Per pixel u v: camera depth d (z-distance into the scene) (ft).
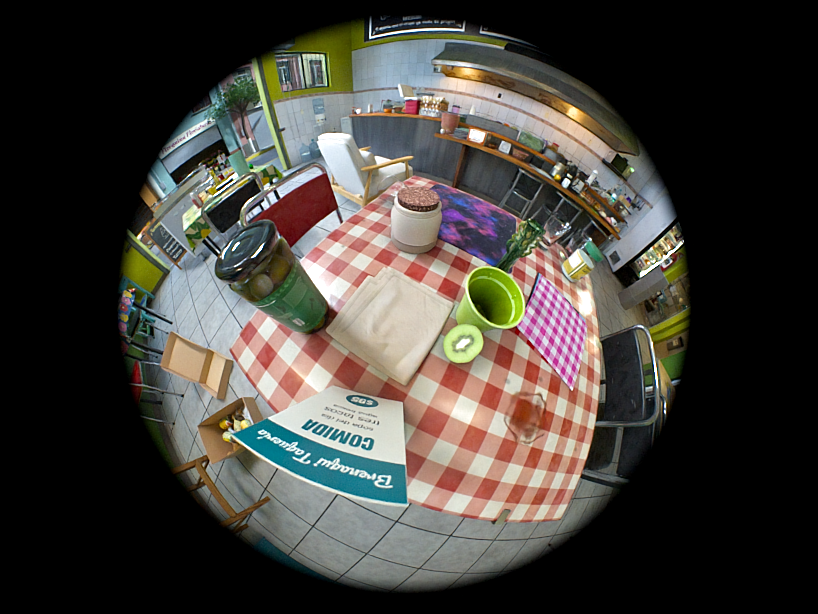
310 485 1.731
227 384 2.342
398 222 0.874
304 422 0.304
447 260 1.053
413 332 0.802
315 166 1.393
